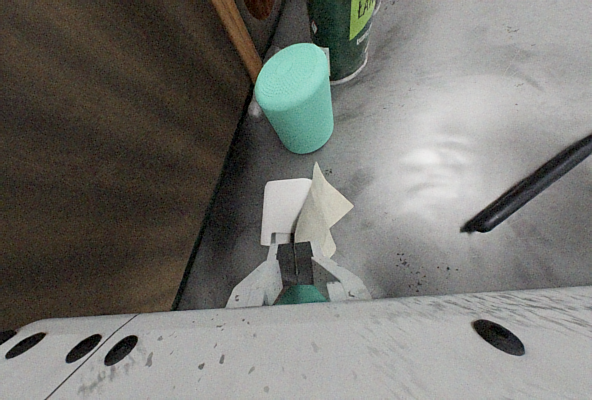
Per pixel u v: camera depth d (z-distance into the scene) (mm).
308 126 136
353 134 167
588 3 121
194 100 152
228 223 201
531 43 128
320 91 113
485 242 111
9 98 74
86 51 91
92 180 103
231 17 119
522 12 136
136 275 138
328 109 137
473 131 128
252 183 202
